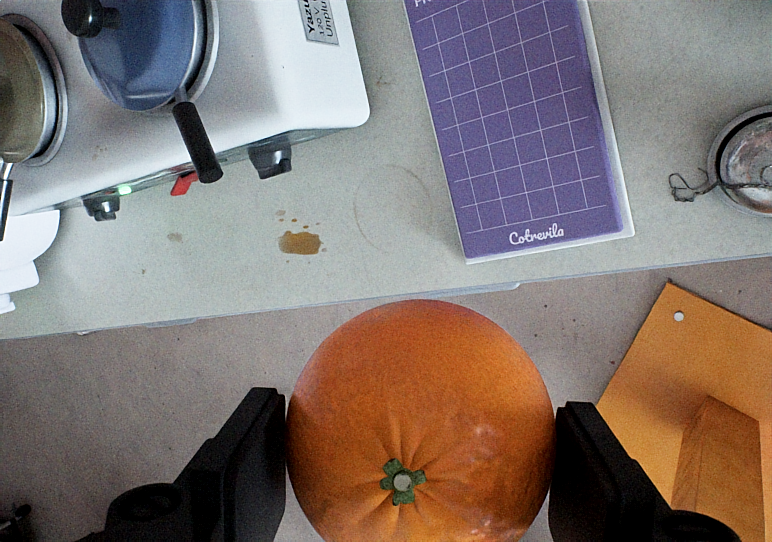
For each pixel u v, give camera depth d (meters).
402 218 0.490
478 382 0.112
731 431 1.102
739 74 0.356
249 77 0.393
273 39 0.381
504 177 0.426
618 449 0.110
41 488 2.689
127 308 0.694
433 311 0.127
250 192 0.563
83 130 0.487
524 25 0.396
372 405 0.110
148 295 0.670
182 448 2.119
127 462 2.307
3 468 2.826
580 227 0.408
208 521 0.098
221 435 0.111
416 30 0.433
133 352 2.132
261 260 0.576
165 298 0.657
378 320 0.125
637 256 0.407
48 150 0.511
